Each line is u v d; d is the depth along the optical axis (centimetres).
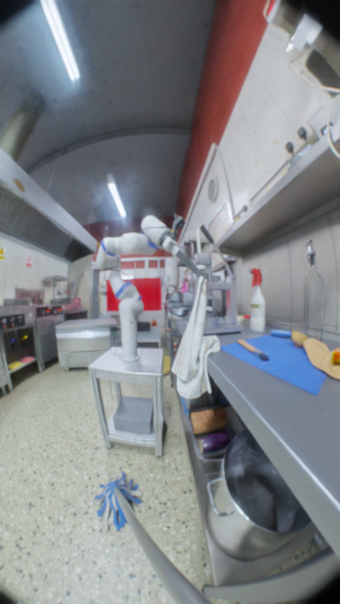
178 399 94.6
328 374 11.5
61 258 245.3
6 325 85.3
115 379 60.8
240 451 31.2
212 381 88.7
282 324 52.9
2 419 46.4
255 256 74.3
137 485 43.0
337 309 21.5
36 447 44.7
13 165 49.2
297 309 42.6
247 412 14.0
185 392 35.0
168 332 271.2
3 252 104.5
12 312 94.2
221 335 52.5
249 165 58.0
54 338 172.5
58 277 200.1
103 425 62.9
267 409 11.9
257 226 51.8
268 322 64.6
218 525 12.7
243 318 70.7
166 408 110.1
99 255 68.0
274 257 56.5
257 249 71.1
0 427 39.6
